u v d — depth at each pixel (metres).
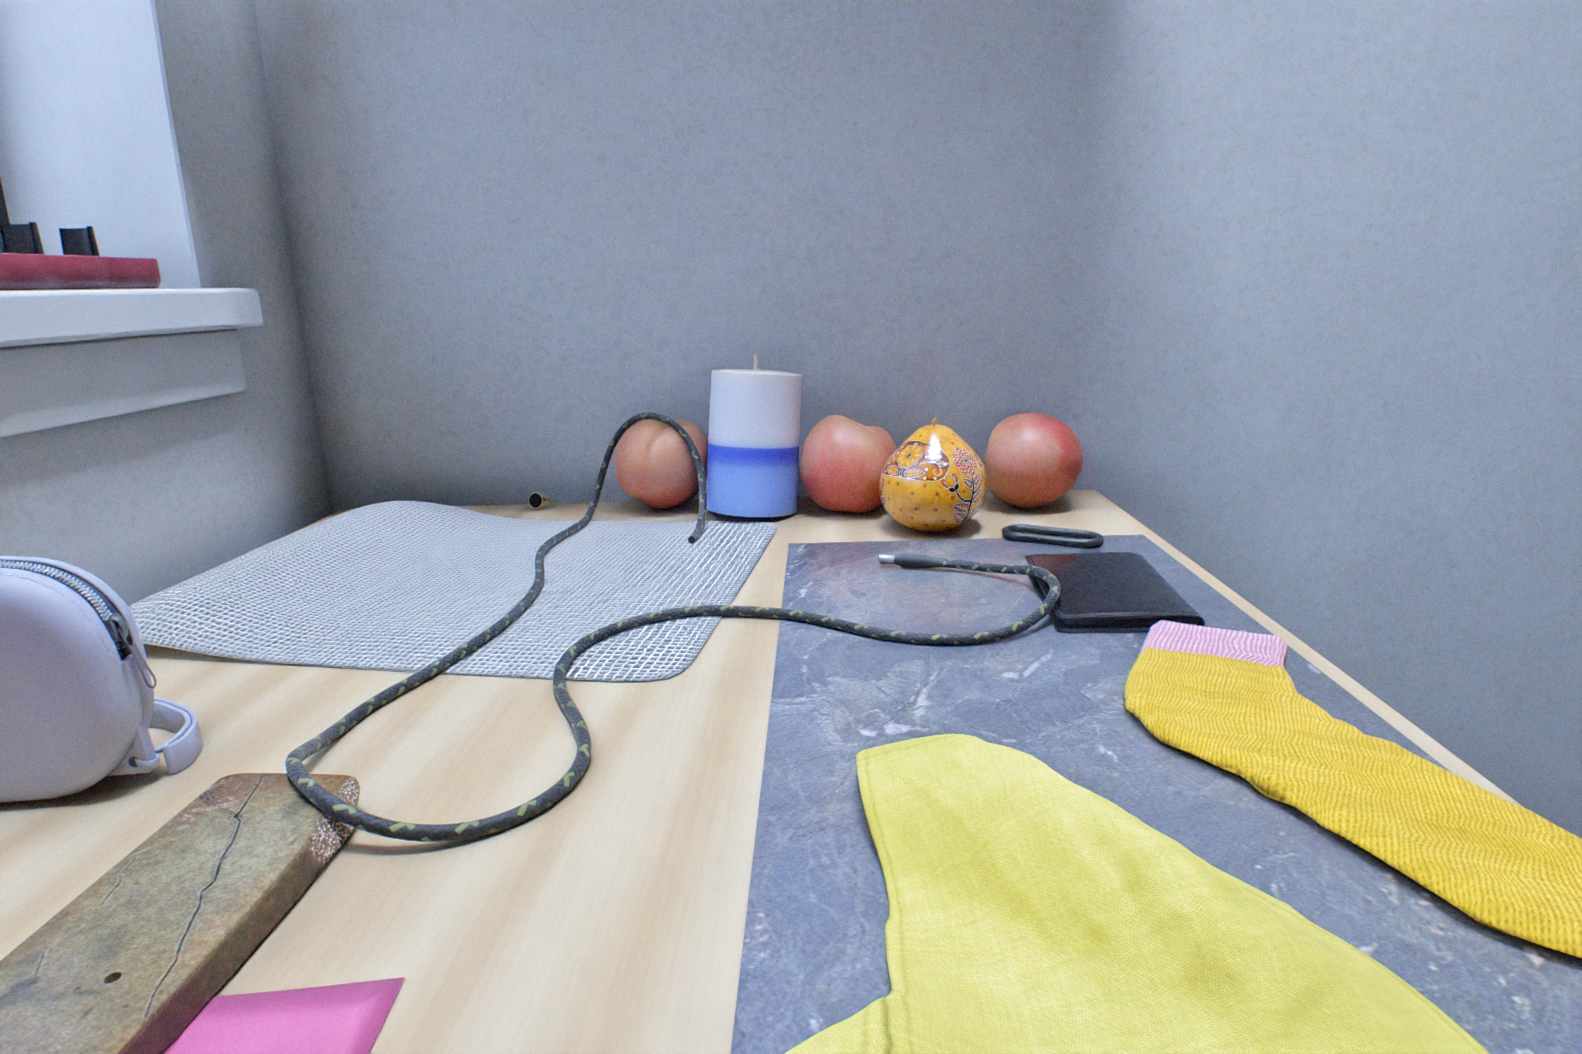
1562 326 0.740
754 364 0.700
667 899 0.264
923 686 0.399
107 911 0.241
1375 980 0.210
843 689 0.399
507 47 0.716
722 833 0.296
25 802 0.323
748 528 0.674
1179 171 0.722
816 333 0.768
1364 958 0.221
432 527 0.707
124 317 0.537
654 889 0.268
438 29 0.714
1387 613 0.814
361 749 0.359
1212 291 0.745
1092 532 0.610
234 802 0.297
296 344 0.773
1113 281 0.747
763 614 0.488
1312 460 0.780
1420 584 0.806
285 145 0.742
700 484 0.693
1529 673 0.824
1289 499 0.790
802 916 0.254
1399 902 0.246
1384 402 0.764
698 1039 0.212
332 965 0.239
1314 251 0.733
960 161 0.727
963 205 0.736
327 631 0.488
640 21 0.707
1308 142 0.711
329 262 0.766
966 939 0.237
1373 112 0.703
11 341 0.456
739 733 0.363
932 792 0.280
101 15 0.599
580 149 0.735
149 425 0.595
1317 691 0.376
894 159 0.728
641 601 0.521
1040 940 0.227
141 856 0.267
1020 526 0.635
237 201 0.692
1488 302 0.738
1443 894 0.240
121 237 0.640
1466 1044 0.194
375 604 0.530
